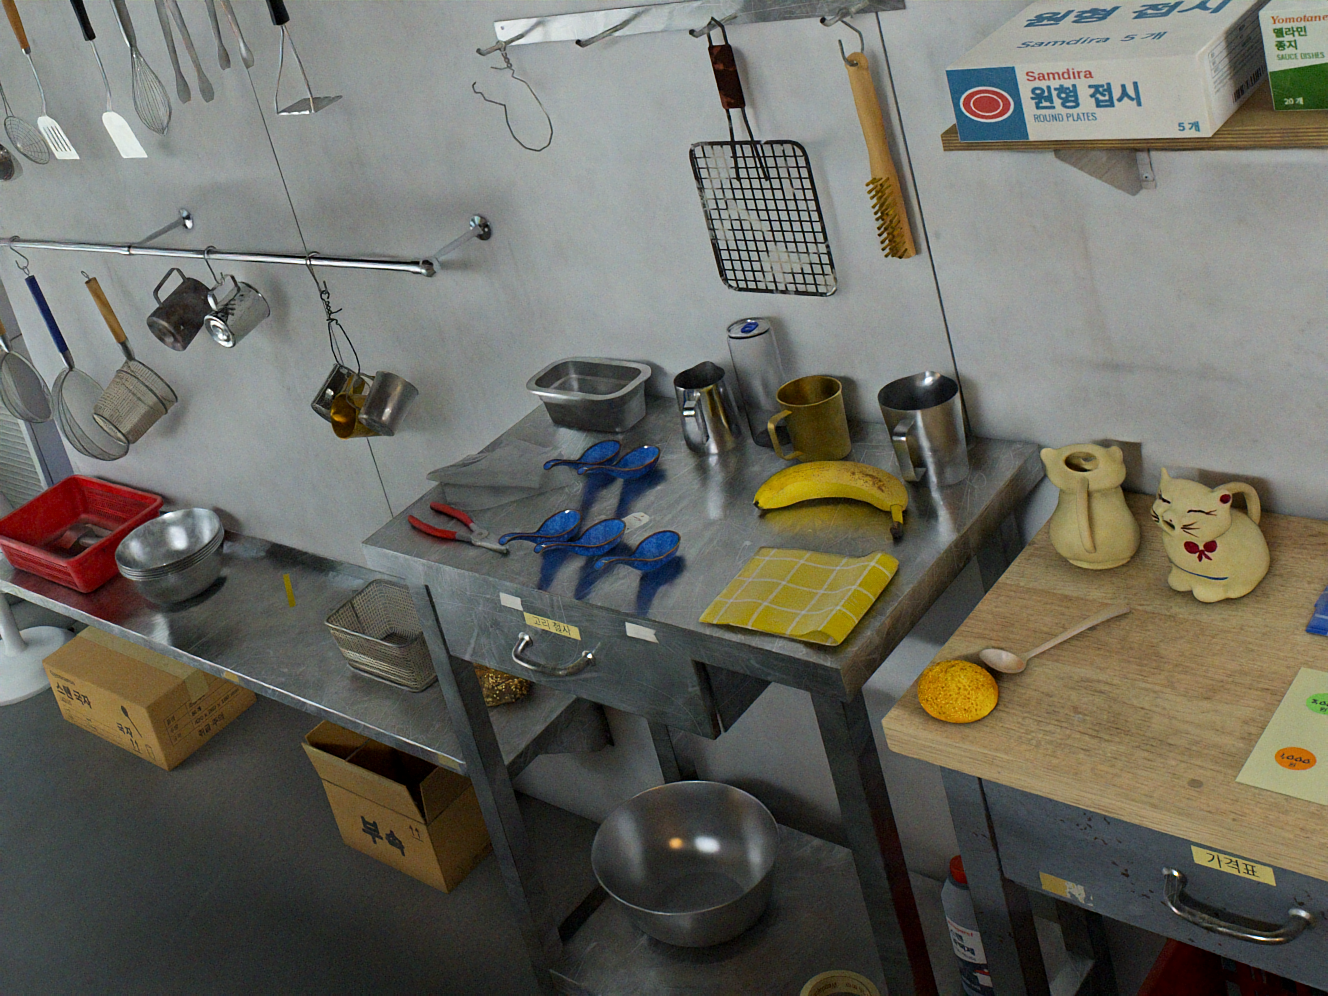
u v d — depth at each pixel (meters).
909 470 1.768
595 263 2.245
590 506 2.009
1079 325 1.742
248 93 2.685
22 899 3.075
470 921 2.650
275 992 2.636
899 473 1.858
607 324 2.275
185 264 3.045
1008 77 1.455
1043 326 1.775
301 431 2.976
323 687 2.717
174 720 3.328
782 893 2.234
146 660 3.463
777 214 1.920
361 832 2.867
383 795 2.742
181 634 3.038
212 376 3.134
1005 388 1.841
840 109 1.856
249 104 2.695
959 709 1.499
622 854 2.325
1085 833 1.457
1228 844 1.316
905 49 1.766
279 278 2.832
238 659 2.888
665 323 2.192
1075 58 1.411
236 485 3.233
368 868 2.851
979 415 1.881
